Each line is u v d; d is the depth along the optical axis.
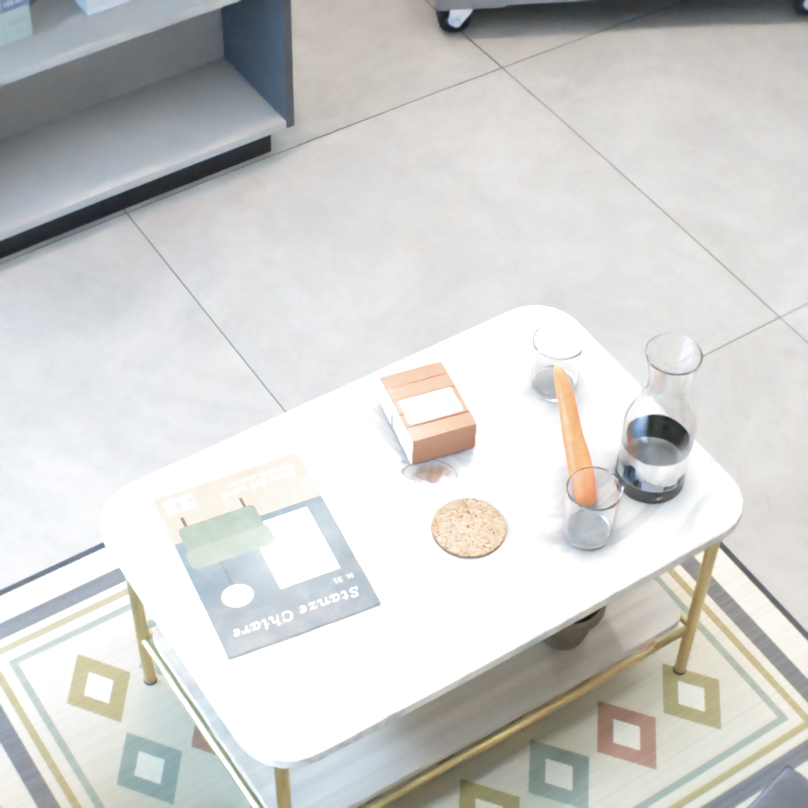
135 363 3.053
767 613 2.702
